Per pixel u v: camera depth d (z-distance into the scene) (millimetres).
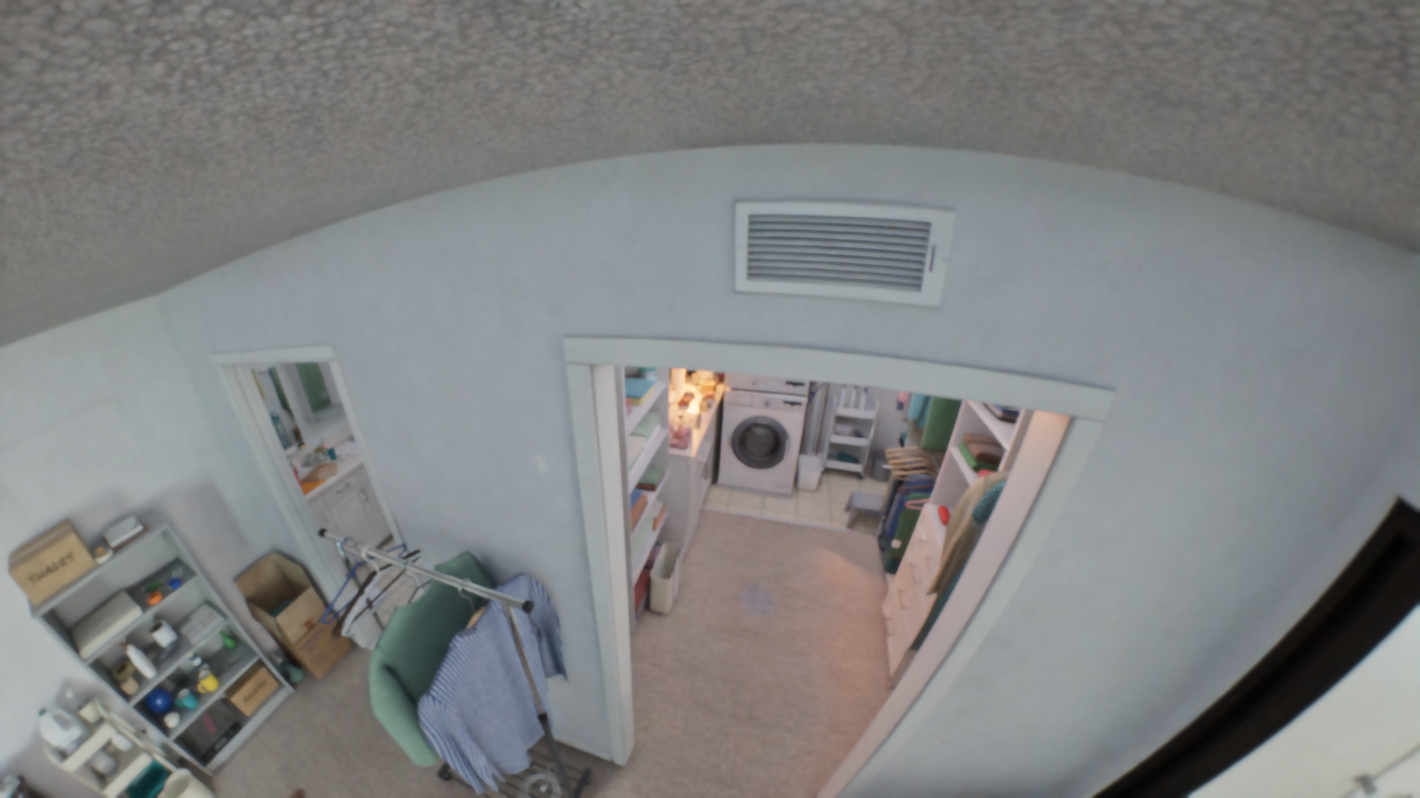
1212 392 416
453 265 940
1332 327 257
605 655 1474
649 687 2360
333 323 1208
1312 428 323
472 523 1410
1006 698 893
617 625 1406
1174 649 612
